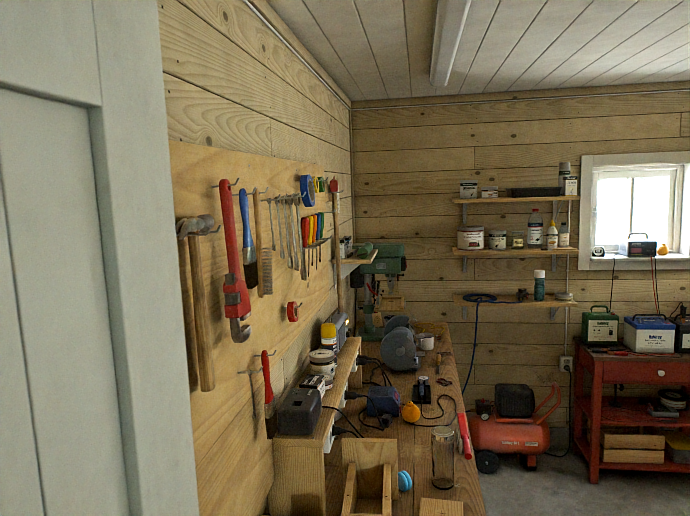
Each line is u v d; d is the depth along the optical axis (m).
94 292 0.396
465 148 3.131
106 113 0.396
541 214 3.119
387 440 1.409
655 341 2.834
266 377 1.211
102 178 0.401
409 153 3.187
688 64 2.453
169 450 0.491
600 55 2.204
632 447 2.914
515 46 2.005
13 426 0.311
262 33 1.421
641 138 2.973
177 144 0.847
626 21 1.727
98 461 0.397
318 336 2.136
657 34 1.903
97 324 0.399
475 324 3.008
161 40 0.857
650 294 3.090
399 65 2.257
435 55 1.879
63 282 0.360
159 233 0.479
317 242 1.849
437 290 3.285
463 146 3.131
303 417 1.360
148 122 0.462
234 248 0.991
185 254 0.870
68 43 0.352
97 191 0.403
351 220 3.233
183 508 0.519
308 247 1.713
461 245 3.042
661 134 2.953
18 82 0.305
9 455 0.308
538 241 3.021
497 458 3.044
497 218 3.162
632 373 2.810
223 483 1.021
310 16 1.560
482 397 3.343
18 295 0.318
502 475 3.053
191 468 0.540
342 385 1.708
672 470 2.856
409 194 3.228
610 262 3.081
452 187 3.177
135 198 0.437
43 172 0.342
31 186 0.330
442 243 3.237
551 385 3.127
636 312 3.118
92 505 0.388
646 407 3.029
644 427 3.111
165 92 0.868
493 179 3.132
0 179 0.307
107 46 0.400
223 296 1.036
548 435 3.020
